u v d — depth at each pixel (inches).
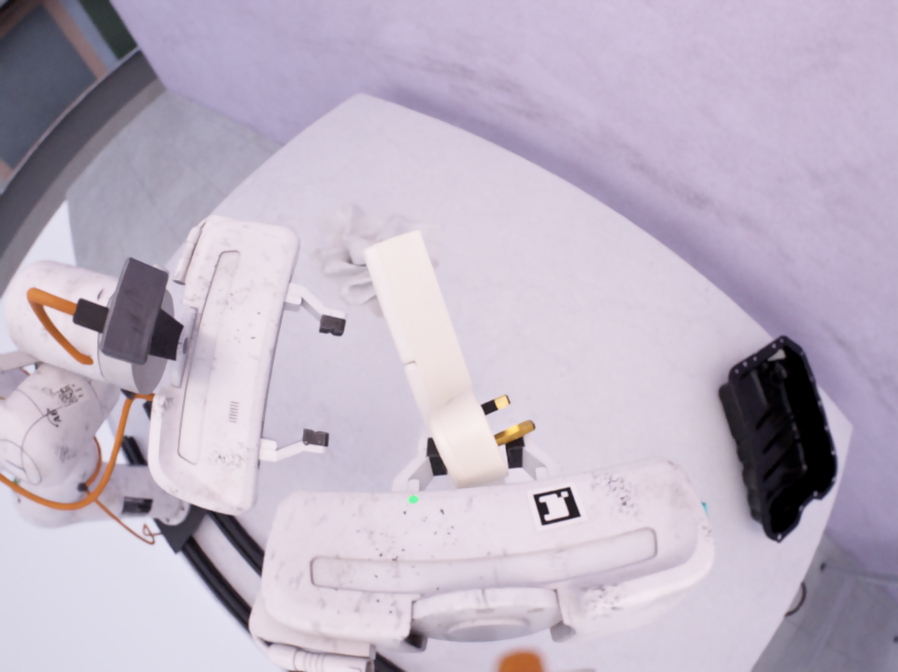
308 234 26.73
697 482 18.42
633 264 24.36
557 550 4.61
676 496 4.74
